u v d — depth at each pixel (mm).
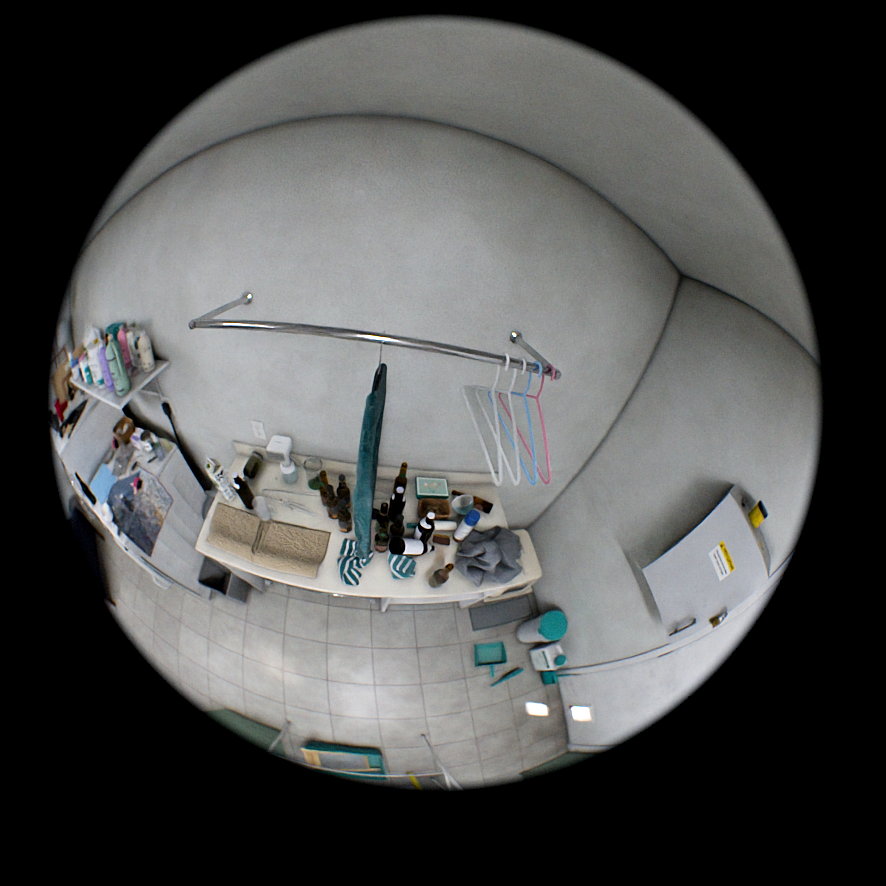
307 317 715
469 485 1287
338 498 938
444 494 1136
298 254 588
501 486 1381
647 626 479
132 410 720
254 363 772
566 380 982
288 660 667
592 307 790
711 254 311
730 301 399
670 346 821
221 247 489
